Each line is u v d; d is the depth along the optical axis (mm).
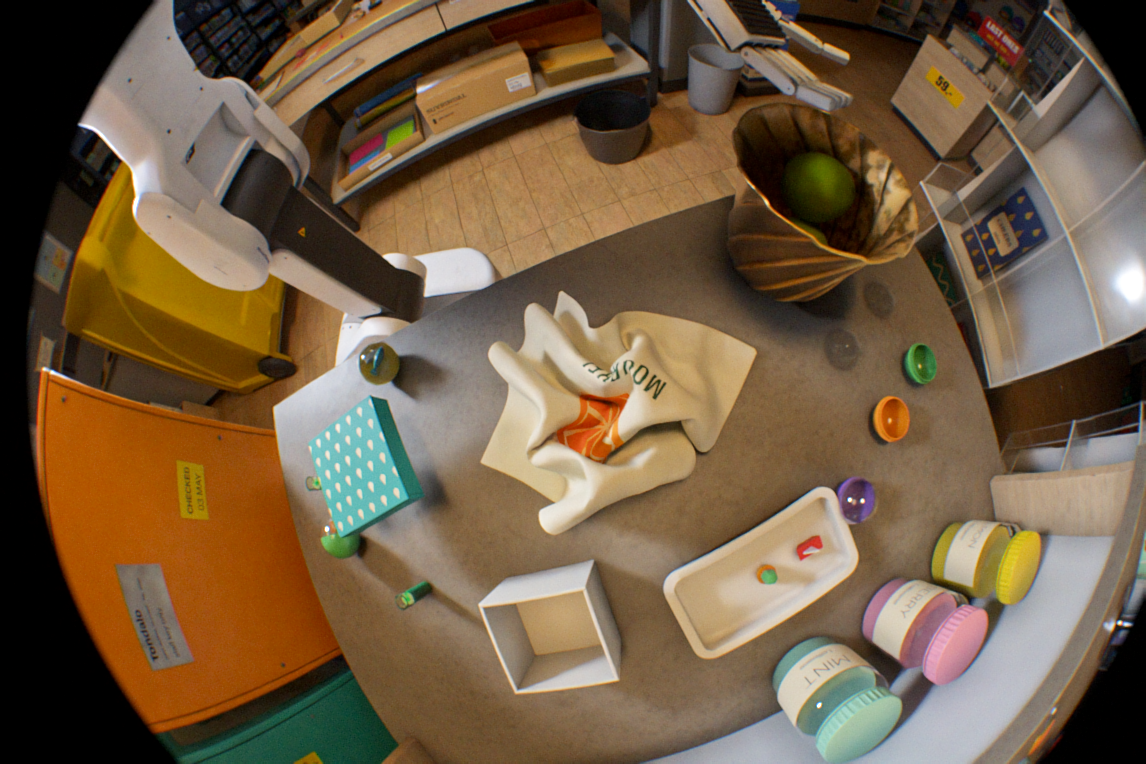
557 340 277
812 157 238
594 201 1381
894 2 1445
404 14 627
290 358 1276
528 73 1145
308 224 396
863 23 1783
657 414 232
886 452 297
